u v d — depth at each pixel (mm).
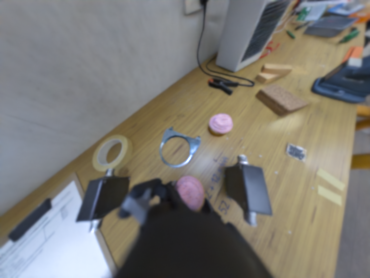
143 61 240
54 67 145
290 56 355
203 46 372
